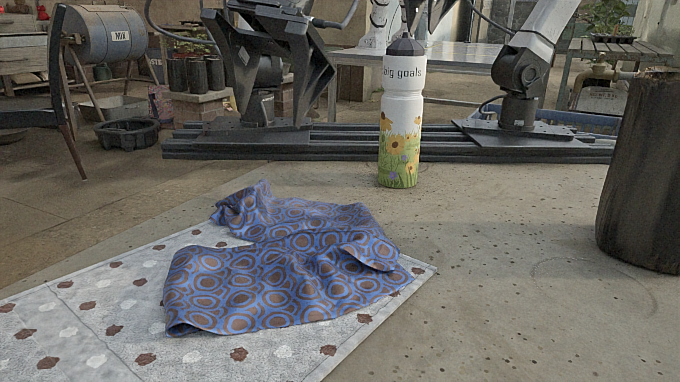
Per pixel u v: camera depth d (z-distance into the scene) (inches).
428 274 17.64
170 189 103.29
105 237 81.80
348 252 17.51
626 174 18.16
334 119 118.68
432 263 18.84
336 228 19.09
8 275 69.86
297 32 16.46
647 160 17.45
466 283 17.51
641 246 18.37
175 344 13.71
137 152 127.79
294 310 15.18
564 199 25.65
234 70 19.61
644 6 228.81
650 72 19.57
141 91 215.55
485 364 13.52
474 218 23.02
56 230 83.78
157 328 14.36
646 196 17.78
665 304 16.55
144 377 12.45
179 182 107.43
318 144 30.53
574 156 31.75
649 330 15.16
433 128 35.87
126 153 126.69
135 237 20.31
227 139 30.29
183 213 22.75
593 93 111.29
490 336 14.69
